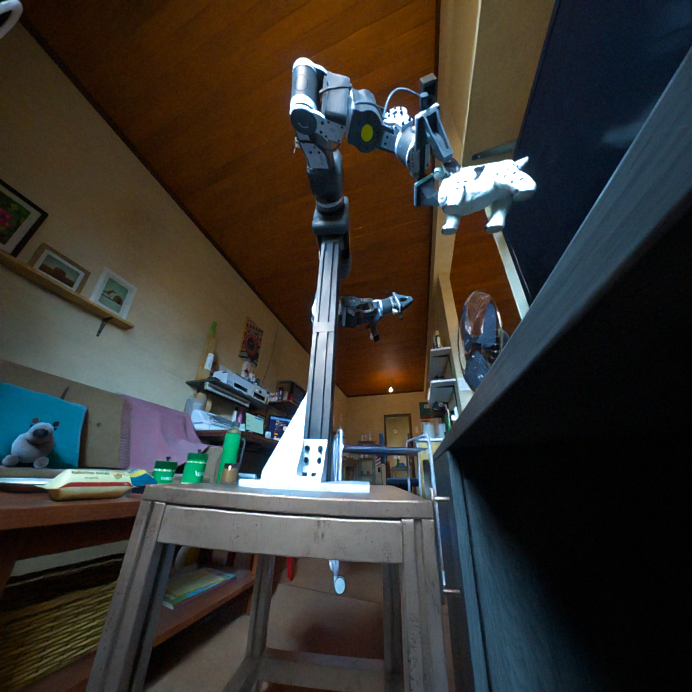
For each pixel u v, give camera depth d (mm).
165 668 619
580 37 266
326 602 1024
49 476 793
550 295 72
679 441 264
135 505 519
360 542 243
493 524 296
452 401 2500
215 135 1826
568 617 241
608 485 272
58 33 1343
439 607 214
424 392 6811
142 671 232
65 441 1000
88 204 1562
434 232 2345
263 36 1383
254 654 496
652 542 241
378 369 5881
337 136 450
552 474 295
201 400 2219
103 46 1398
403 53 1434
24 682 392
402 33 1363
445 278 2621
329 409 497
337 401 6813
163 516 267
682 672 201
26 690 386
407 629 210
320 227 674
